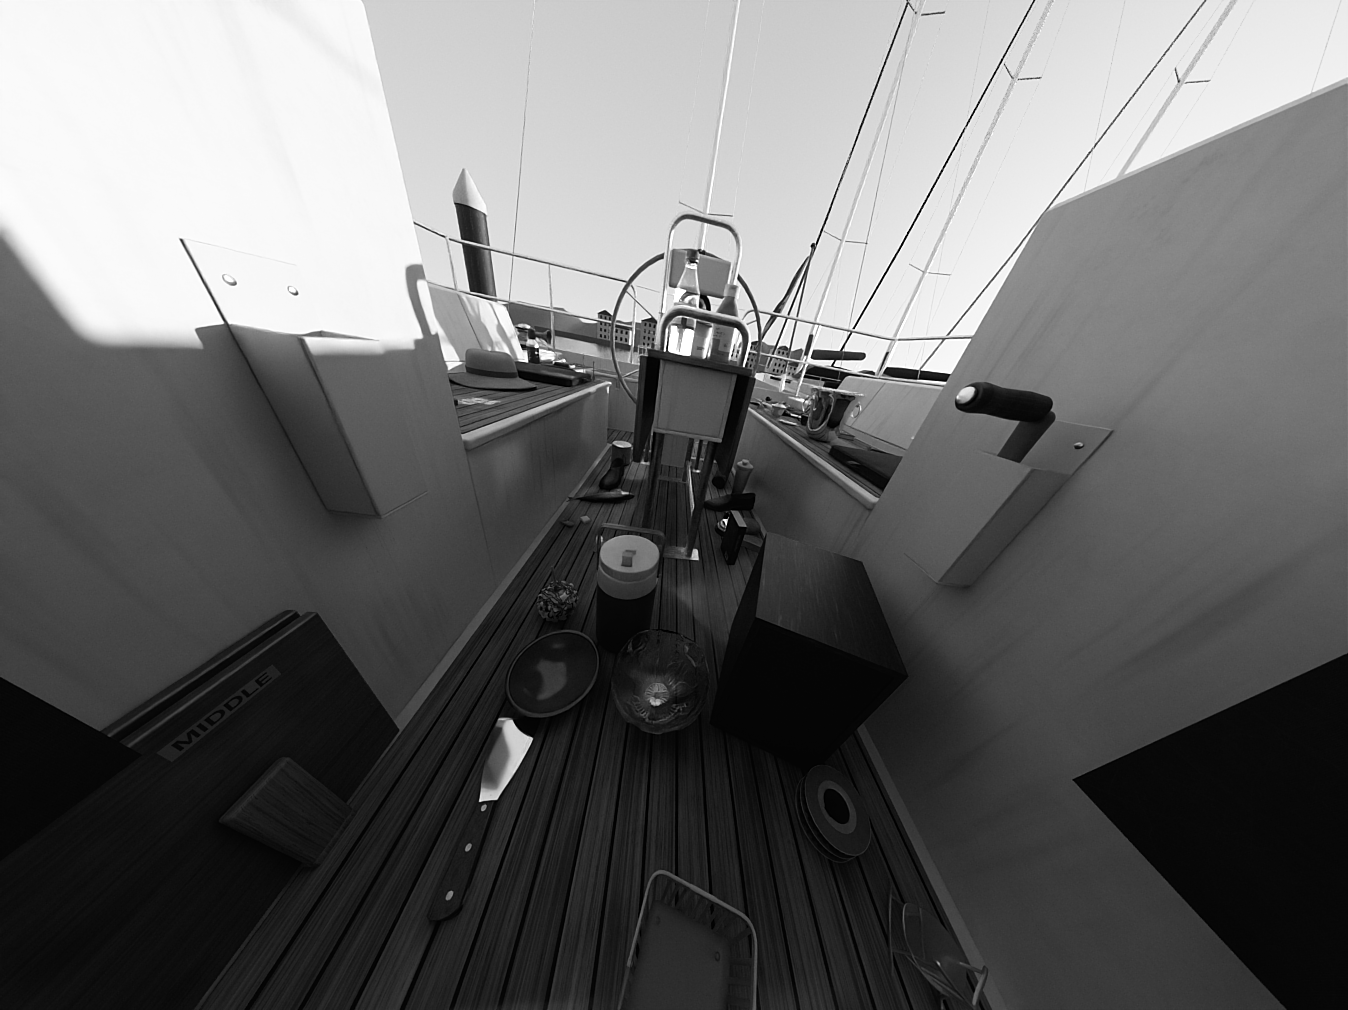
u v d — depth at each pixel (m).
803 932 0.376
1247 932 0.189
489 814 0.407
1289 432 0.241
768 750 0.541
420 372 0.459
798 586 0.488
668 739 0.538
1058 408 0.386
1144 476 0.310
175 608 0.249
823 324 2.385
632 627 0.628
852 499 0.770
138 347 0.216
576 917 0.356
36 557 0.190
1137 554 0.308
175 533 0.244
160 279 0.221
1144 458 0.312
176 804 0.242
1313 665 0.222
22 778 0.148
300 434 0.306
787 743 0.513
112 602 0.219
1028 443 0.369
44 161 0.177
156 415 0.227
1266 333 0.256
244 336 0.261
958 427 0.516
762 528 1.338
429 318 0.462
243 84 0.248
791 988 0.340
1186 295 0.300
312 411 0.295
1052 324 0.404
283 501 0.312
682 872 0.402
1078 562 0.350
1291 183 0.254
